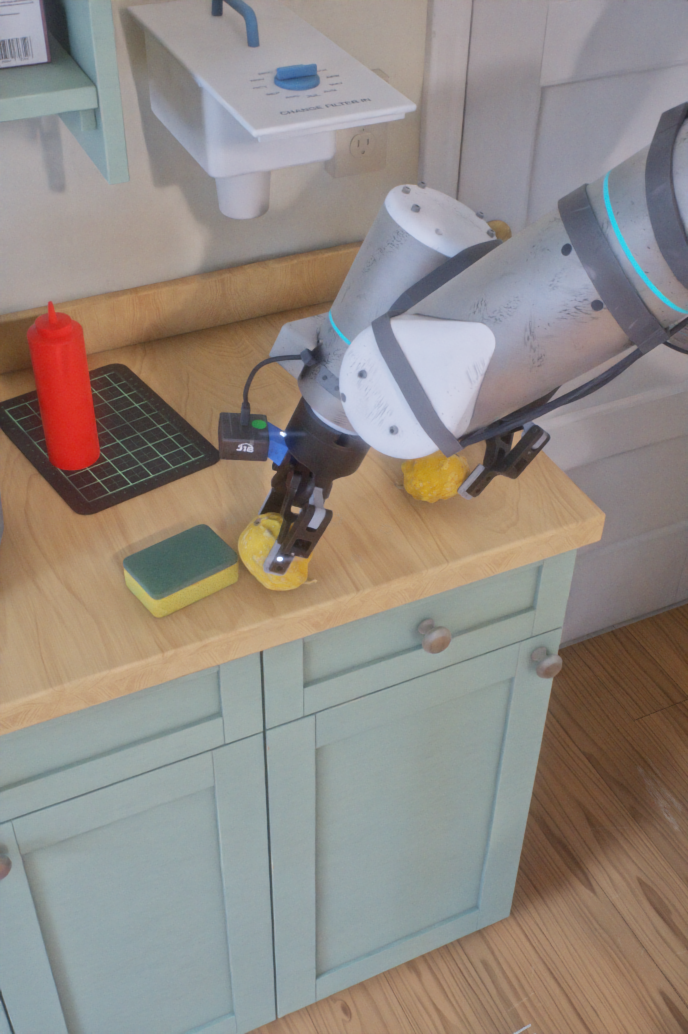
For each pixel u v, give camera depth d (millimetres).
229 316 1540
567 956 1885
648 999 1834
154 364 1471
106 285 1475
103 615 1140
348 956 1687
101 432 1358
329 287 1582
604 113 1670
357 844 1523
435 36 1452
